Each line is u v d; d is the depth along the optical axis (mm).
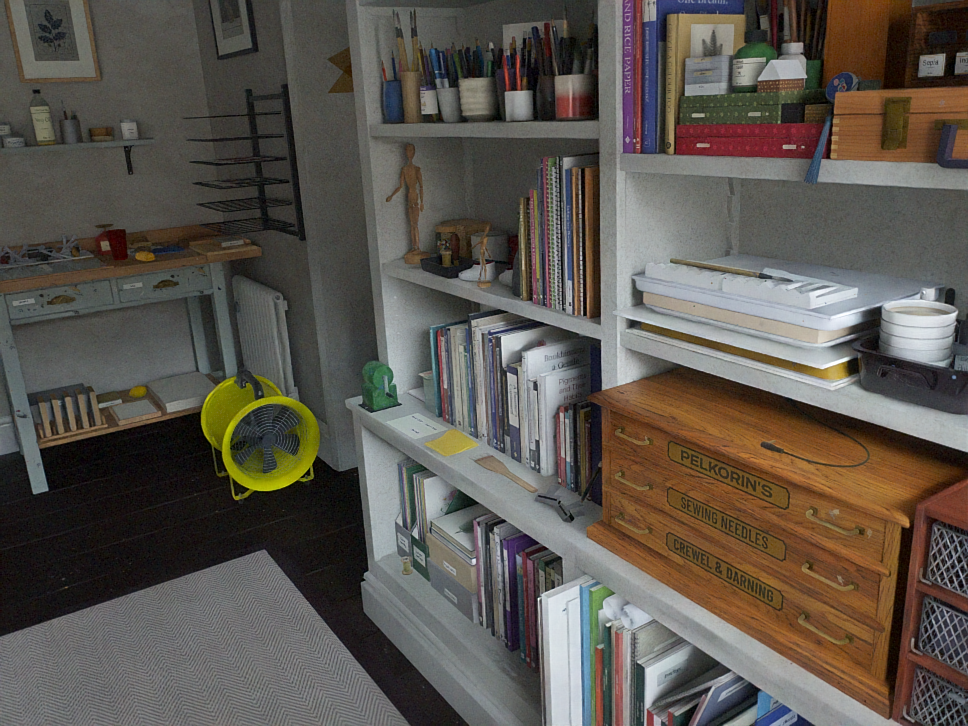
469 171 2271
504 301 1730
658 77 1273
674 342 1346
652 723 1433
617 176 1363
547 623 1484
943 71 1036
